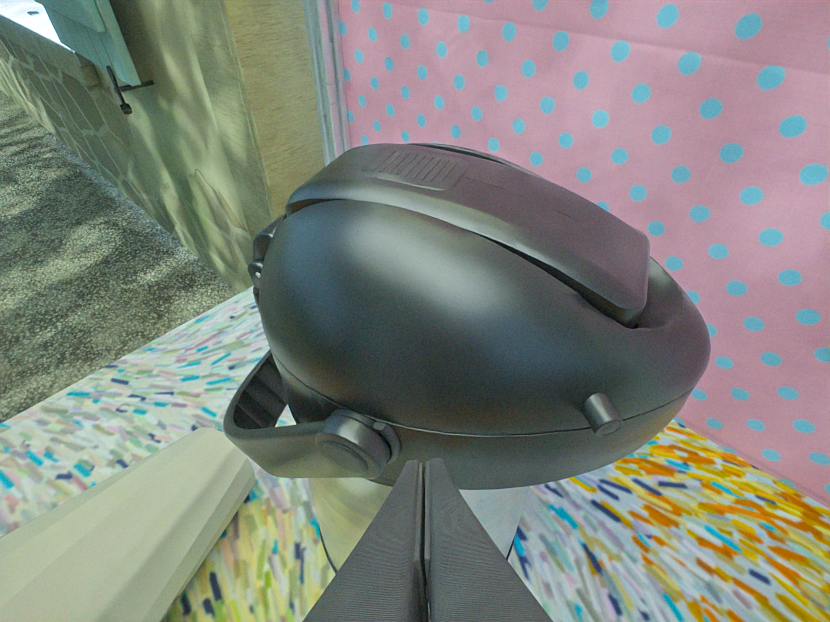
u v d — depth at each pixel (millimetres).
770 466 427
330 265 154
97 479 430
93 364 1507
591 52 350
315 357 158
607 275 148
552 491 420
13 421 478
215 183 1361
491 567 78
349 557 85
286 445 181
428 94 481
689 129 331
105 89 1658
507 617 66
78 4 1082
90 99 1877
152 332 1618
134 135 1697
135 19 1166
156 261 1935
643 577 367
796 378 369
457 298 143
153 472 331
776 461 420
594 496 416
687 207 360
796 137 292
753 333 375
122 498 305
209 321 591
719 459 443
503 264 146
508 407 147
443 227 150
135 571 278
